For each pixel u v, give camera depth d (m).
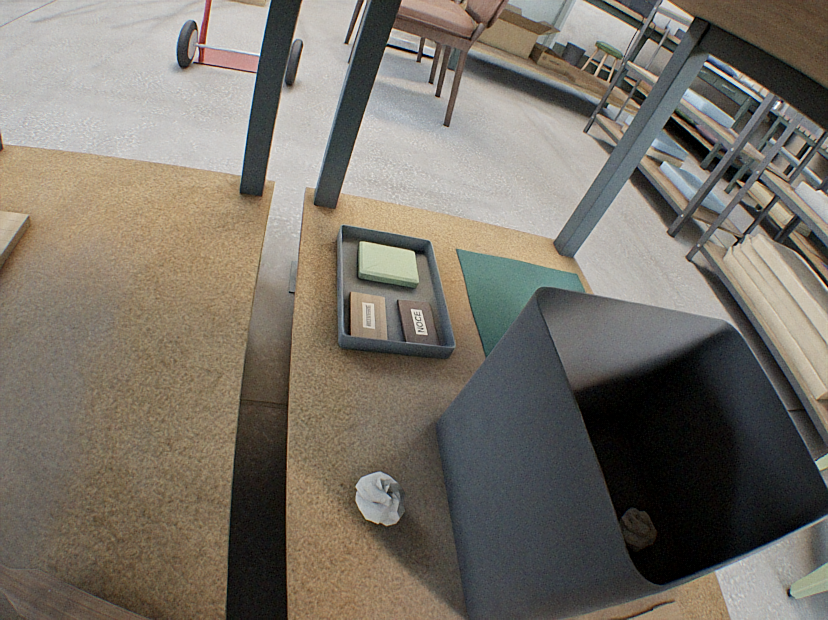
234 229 0.718
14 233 0.526
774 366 1.511
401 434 0.562
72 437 0.405
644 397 0.654
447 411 0.555
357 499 0.459
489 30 2.701
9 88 1.138
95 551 0.339
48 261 0.540
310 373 0.580
